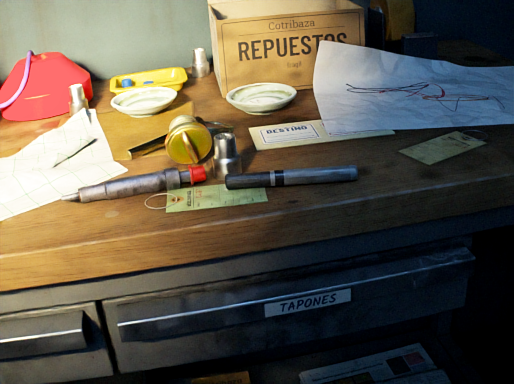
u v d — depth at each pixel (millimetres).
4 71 1055
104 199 655
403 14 1019
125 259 590
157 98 926
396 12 1017
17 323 612
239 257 640
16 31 1031
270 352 1437
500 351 1610
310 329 698
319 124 802
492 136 734
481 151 696
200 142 704
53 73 924
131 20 1067
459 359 1359
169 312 618
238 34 898
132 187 646
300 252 652
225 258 637
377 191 625
